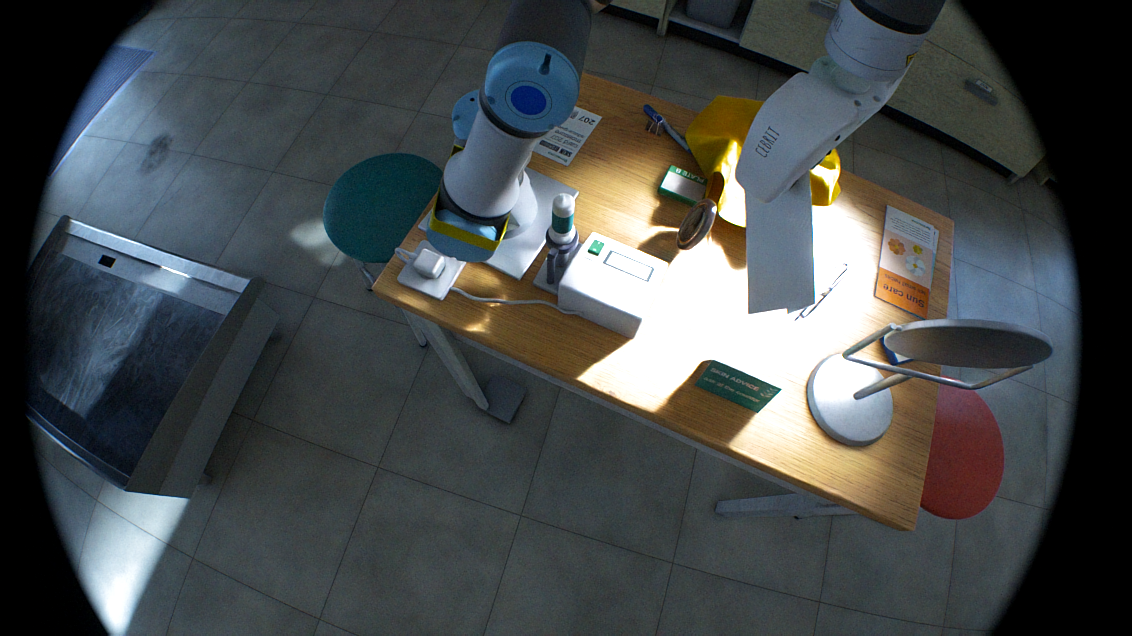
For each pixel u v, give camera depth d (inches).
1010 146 64.06
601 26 81.39
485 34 80.20
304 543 49.79
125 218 65.72
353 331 59.11
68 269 51.37
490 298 28.33
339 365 57.43
